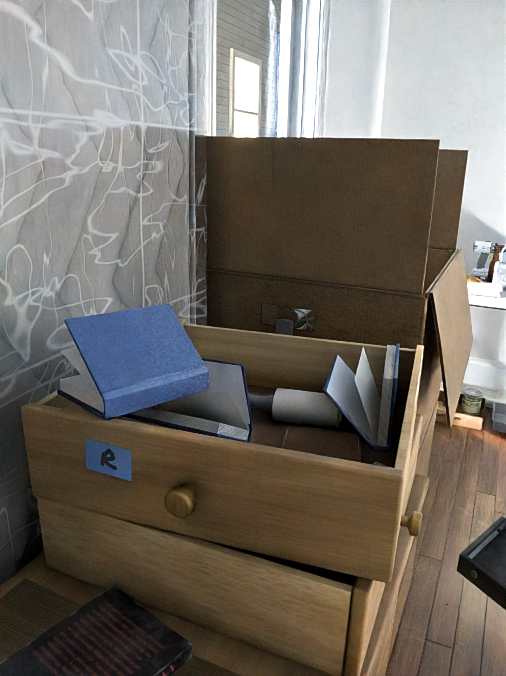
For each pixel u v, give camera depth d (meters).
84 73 0.743
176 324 0.724
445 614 1.737
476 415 3.137
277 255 1.059
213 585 0.608
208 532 0.594
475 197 3.243
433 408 1.494
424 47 3.133
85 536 0.671
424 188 0.911
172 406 0.801
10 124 0.651
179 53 0.936
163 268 1.002
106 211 0.830
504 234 3.231
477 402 3.109
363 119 2.973
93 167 0.793
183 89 0.964
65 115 0.727
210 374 0.753
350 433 0.785
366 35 2.791
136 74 0.839
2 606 0.651
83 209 0.786
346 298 1.024
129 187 0.873
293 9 2.157
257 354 0.976
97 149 0.796
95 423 0.602
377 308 1.004
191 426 0.696
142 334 0.681
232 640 0.618
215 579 0.604
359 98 2.843
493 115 3.081
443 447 2.783
